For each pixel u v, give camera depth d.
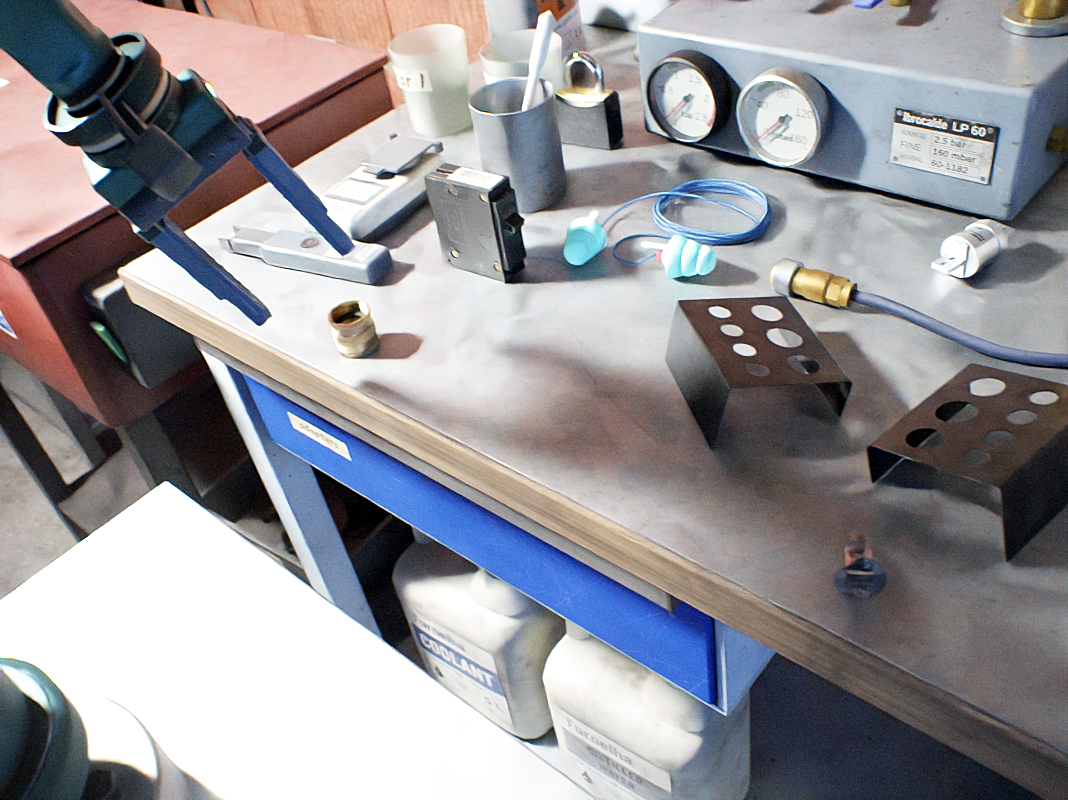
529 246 0.760
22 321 0.956
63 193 0.914
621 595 0.649
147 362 0.917
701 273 0.680
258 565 0.586
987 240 0.633
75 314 0.895
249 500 1.573
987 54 0.658
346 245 0.629
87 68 0.482
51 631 0.572
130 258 0.907
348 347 0.678
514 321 0.688
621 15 1.055
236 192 0.978
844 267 0.677
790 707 1.142
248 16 1.601
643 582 0.561
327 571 1.084
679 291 0.685
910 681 0.438
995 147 0.645
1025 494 0.466
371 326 0.678
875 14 0.736
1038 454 0.465
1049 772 0.410
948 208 0.712
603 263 0.726
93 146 0.505
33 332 0.953
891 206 0.725
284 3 1.515
